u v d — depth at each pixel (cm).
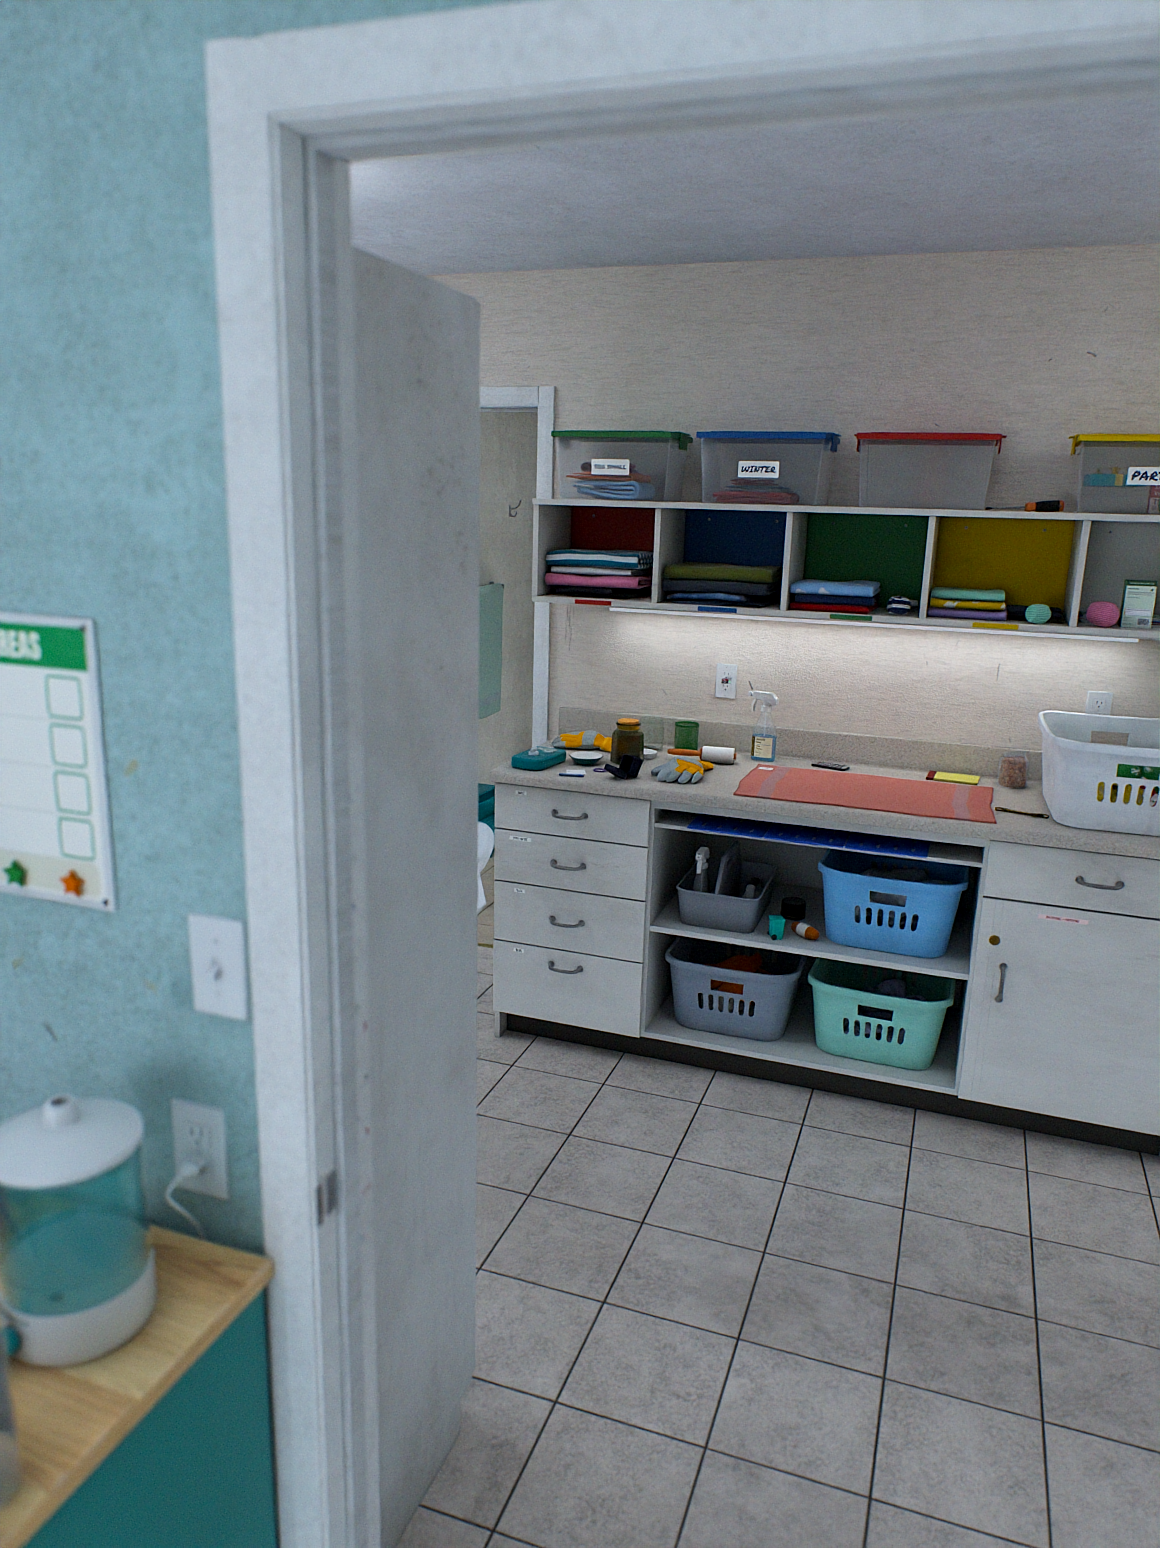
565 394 367.2
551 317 363.0
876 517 342.4
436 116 93.1
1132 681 329.5
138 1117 112.1
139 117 99.9
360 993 126.2
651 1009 351.3
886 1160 301.6
